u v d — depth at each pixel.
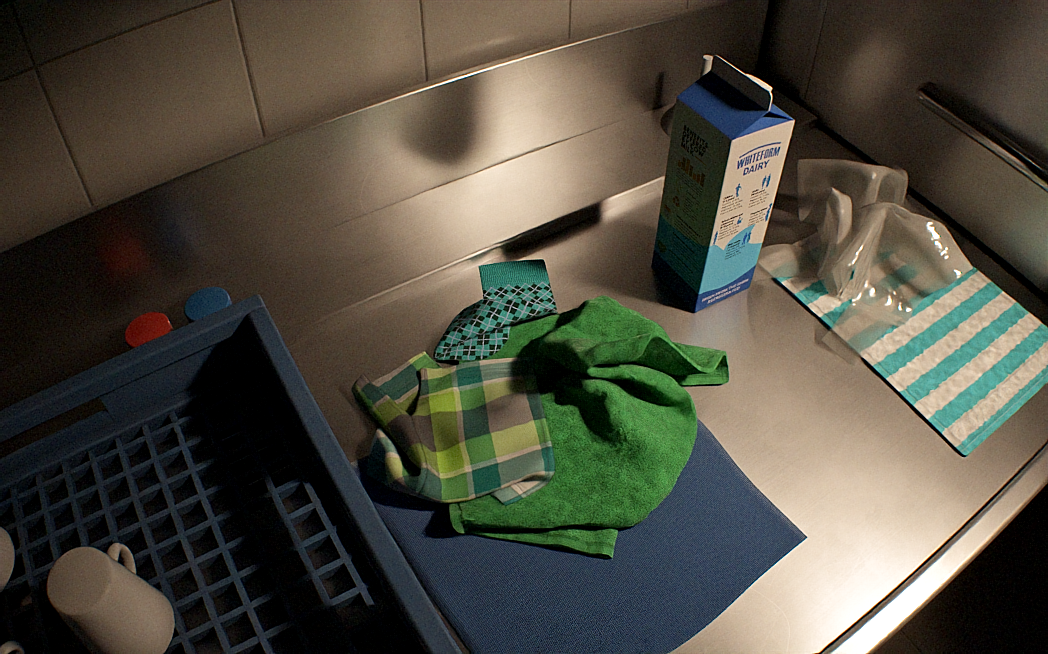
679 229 0.795
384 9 0.785
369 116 0.833
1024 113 0.776
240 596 0.603
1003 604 1.446
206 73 0.722
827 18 0.979
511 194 0.941
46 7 0.585
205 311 0.784
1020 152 0.781
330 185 0.866
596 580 0.632
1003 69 0.776
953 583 1.491
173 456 0.700
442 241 0.886
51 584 0.502
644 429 0.681
